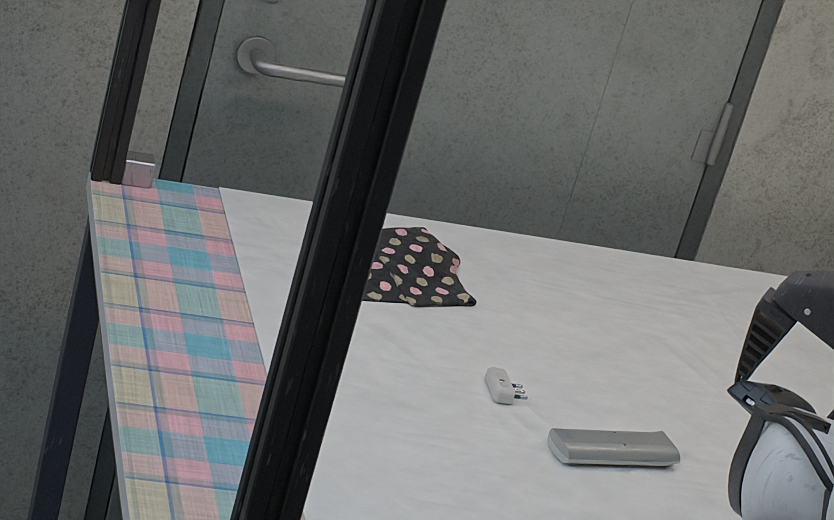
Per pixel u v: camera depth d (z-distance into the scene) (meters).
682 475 2.126
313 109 2.665
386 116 1.195
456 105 2.713
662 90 2.778
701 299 2.614
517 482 2.016
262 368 2.103
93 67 2.559
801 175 2.899
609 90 2.758
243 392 2.042
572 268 2.594
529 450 2.088
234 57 2.602
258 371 2.094
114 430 1.933
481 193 2.788
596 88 2.752
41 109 2.570
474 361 2.255
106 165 2.449
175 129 2.631
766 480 1.396
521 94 2.728
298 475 1.294
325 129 2.684
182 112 2.622
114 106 2.405
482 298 2.426
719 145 2.829
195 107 2.623
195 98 2.617
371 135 1.199
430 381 2.178
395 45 1.175
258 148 2.674
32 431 2.798
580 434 2.099
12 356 2.733
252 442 1.312
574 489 2.034
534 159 2.782
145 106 2.603
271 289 2.290
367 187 1.215
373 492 1.921
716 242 2.920
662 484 2.094
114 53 2.408
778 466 1.394
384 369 2.176
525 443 2.101
